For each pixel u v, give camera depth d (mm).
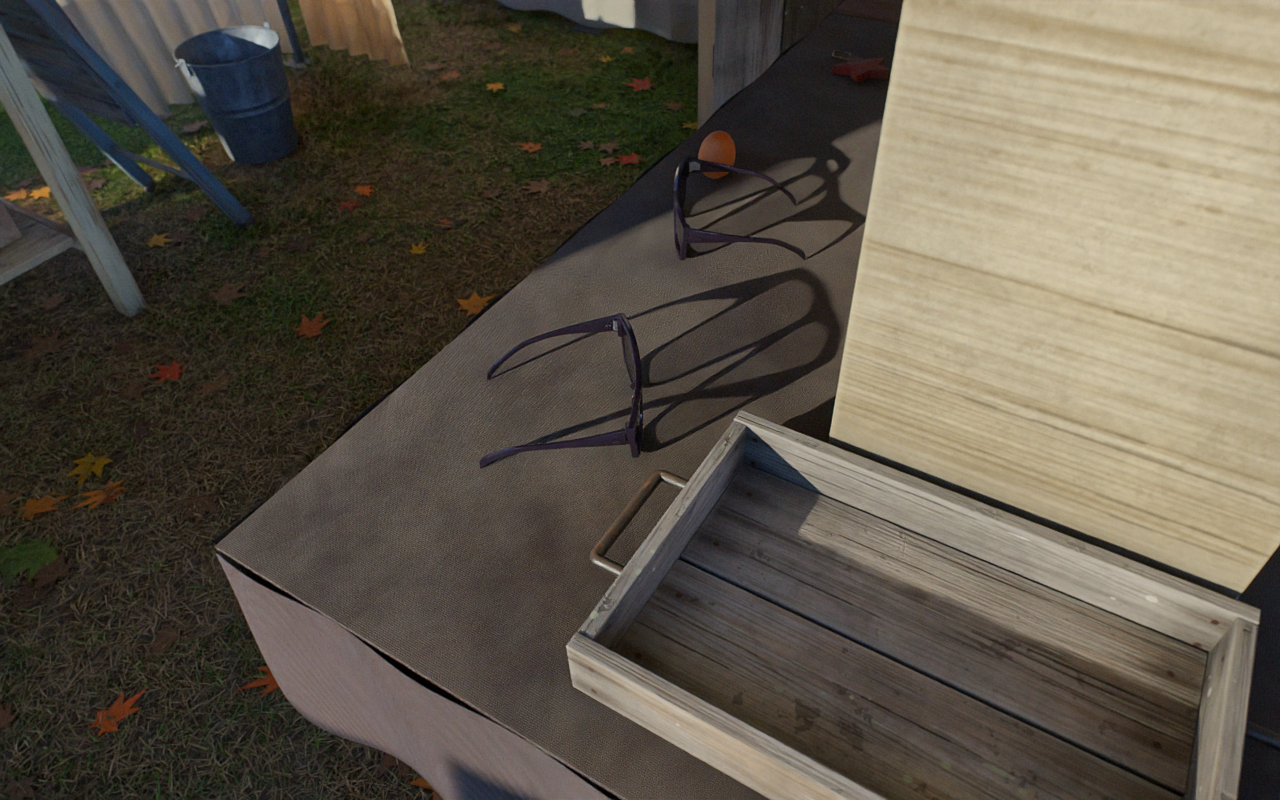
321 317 1999
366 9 2811
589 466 708
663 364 795
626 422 672
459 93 2824
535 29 3204
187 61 2446
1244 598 600
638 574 571
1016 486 592
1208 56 387
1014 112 445
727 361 795
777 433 657
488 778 615
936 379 573
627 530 660
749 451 684
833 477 651
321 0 2874
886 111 481
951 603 594
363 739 753
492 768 603
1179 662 558
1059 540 578
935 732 530
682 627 588
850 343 593
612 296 871
